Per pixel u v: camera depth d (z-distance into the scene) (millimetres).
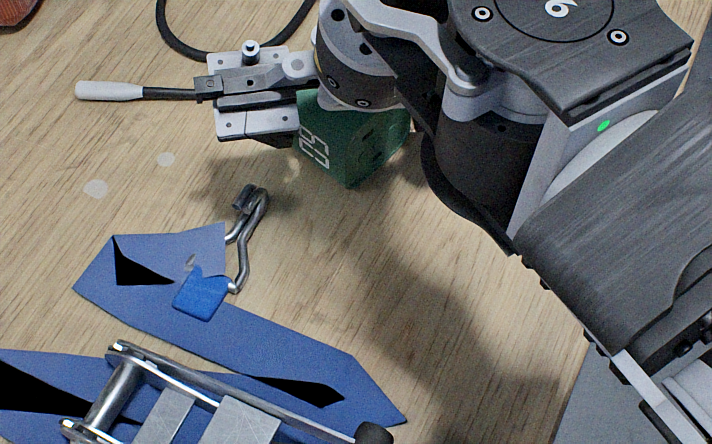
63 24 630
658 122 265
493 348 502
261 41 620
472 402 486
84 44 620
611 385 1414
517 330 507
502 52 270
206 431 445
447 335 506
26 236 542
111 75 606
